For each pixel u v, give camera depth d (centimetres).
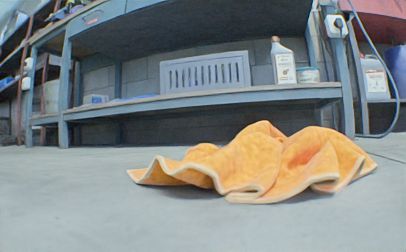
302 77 97.9
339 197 16.3
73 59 182.0
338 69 75.7
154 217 16.2
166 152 77.5
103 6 107.1
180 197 21.8
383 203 12.2
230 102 88.7
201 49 161.7
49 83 130.4
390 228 8.4
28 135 132.8
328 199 16.4
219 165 20.6
